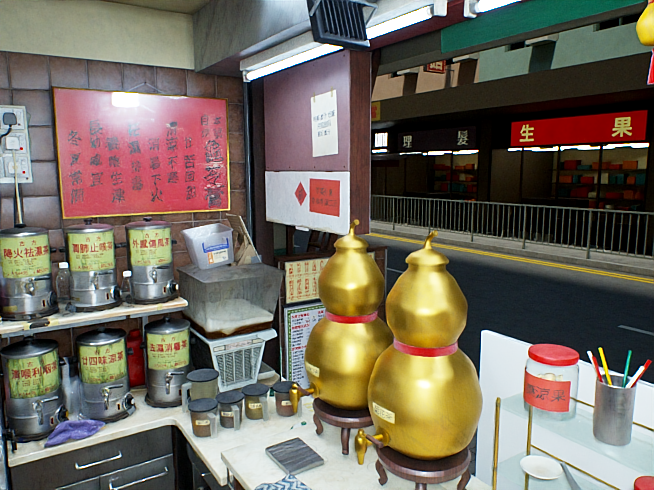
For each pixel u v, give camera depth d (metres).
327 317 1.706
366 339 1.630
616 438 1.091
